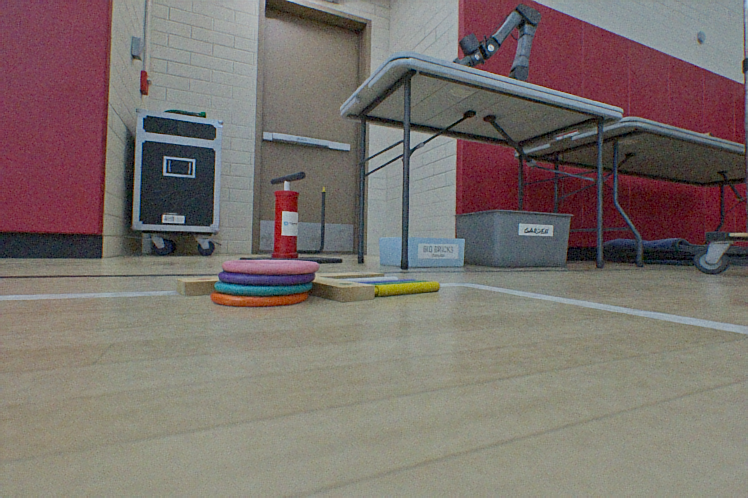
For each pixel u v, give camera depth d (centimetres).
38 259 144.5
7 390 19.3
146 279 77.0
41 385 20.0
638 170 280.2
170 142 205.9
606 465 13.7
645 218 315.5
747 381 23.0
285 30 316.8
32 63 149.9
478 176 242.5
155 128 203.2
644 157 241.7
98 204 158.0
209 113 277.1
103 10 160.1
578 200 281.5
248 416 16.9
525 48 160.6
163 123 204.8
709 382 22.6
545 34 270.5
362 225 166.0
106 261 140.4
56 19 153.3
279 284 46.8
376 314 42.9
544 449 14.7
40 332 31.4
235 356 25.9
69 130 154.4
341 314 42.5
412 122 183.0
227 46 283.2
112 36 167.0
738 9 400.7
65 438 14.7
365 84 141.9
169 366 23.5
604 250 300.2
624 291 72.9
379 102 152.1
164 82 265.3
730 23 393.0
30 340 28.9
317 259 155.9
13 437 14.7
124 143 196.1
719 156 234.8
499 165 250.0
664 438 15.7
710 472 13.4
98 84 158.8
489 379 22.4
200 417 16.8
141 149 200.1
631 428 16.6
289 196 153.5
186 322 36.5
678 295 68.0
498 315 43.9
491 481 12.6
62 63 153.9
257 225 289.3
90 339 29.5
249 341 29.9
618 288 78.5
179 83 269.2
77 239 158.7
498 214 156.8
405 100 129.8
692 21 362.7
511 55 256.4
